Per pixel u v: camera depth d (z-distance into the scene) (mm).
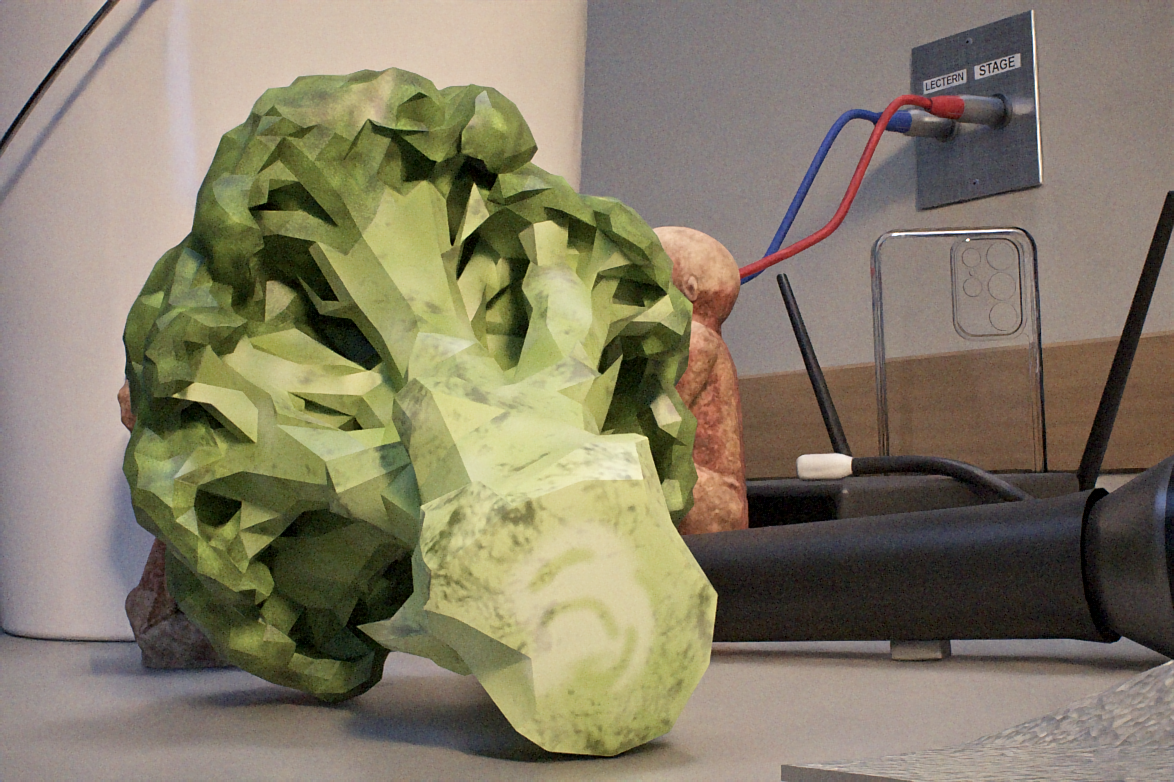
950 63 1239
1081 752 250
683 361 442
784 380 1400
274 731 383
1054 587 429
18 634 650
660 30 1544
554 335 382
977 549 441
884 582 454
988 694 395
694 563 326
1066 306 1160
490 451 331
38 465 626
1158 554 408
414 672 485
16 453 635
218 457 388
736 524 570
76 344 611
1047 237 1172
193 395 386
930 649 460
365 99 398
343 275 395
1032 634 442
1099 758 244
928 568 447
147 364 387
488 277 414
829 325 1361
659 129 1549
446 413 338
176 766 341
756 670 458
